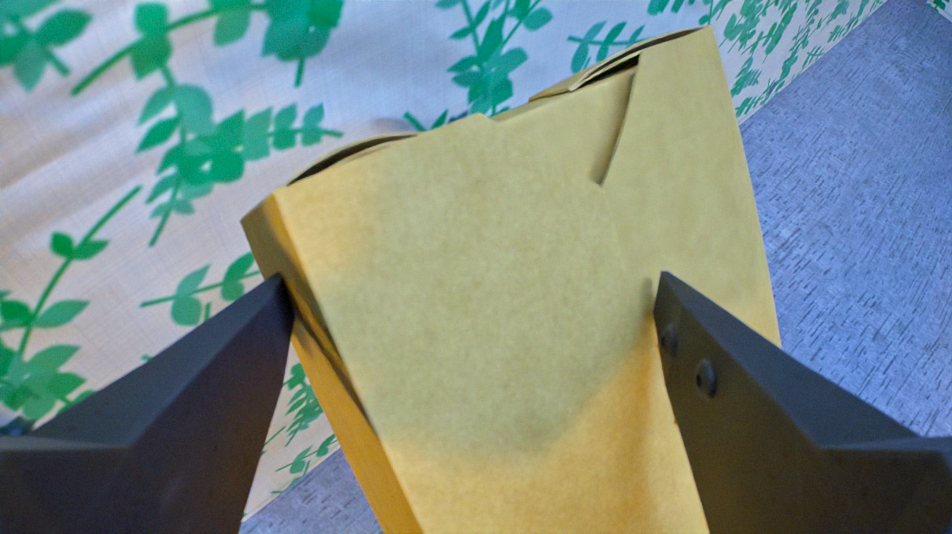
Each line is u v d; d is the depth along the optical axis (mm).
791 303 486
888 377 455
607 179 120
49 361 183
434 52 221
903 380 454
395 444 106
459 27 221
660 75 127
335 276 98
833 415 79
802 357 462
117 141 154
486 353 110
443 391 107
